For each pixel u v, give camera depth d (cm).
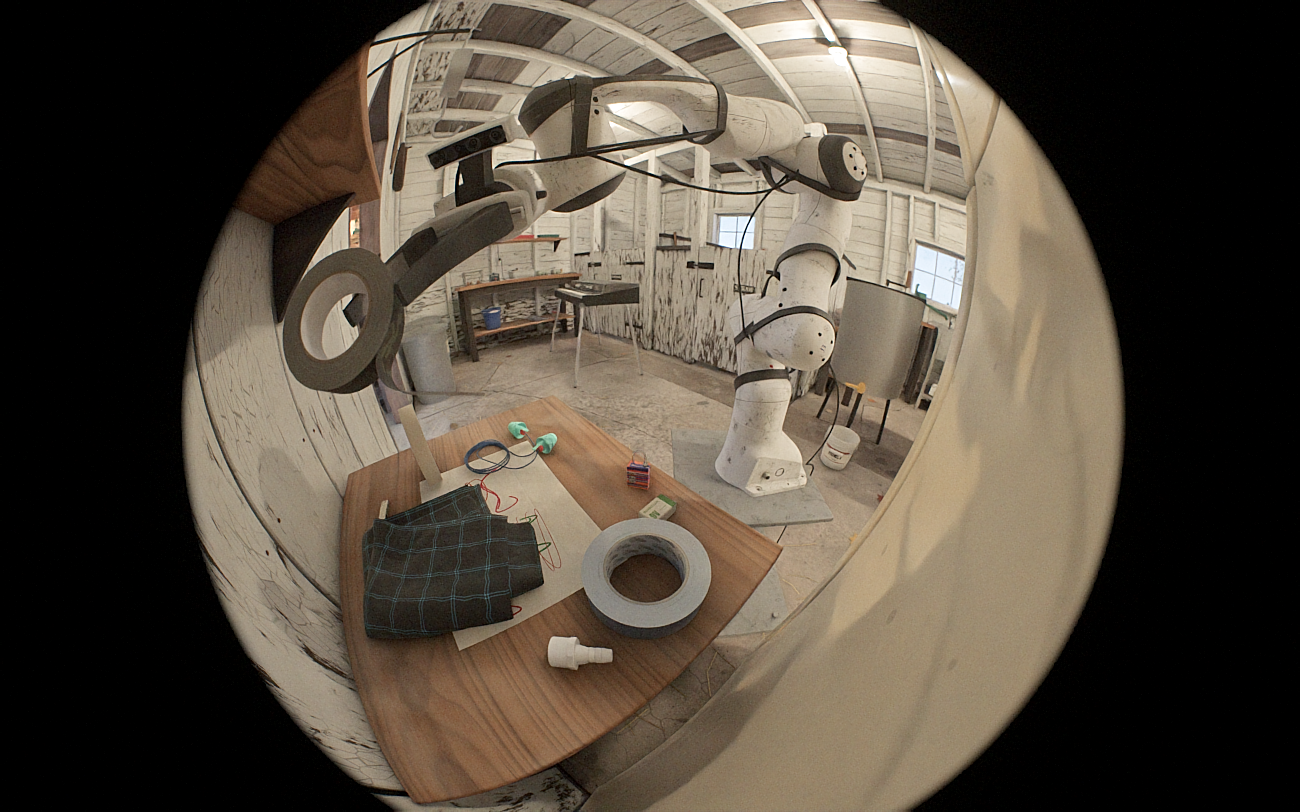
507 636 19.2
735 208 332.8
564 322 382.1
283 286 12.0
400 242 194.8
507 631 19.7
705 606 23.9
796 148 28.5
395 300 10.0
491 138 13.5
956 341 16.9
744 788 5.4
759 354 51.1
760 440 53.6
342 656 8.8
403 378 163.0
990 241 7.5
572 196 26.5
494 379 232.2
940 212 147.4
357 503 28.1
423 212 196.6
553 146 20.7
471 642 17.6
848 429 139.7
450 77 17.5
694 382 236.0
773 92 116.7
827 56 48.7
